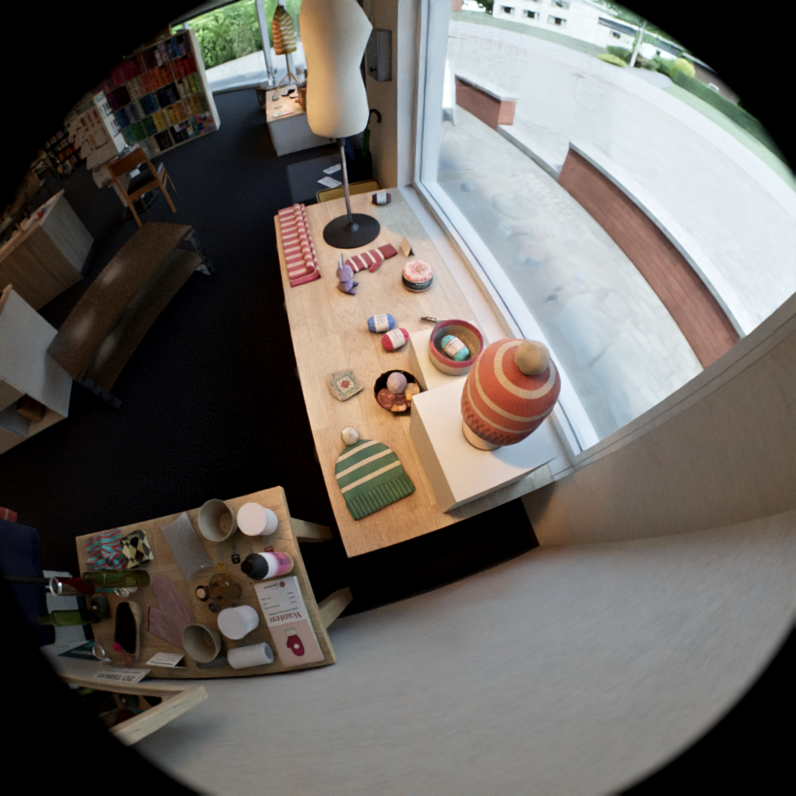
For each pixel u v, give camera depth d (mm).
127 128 2615
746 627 165
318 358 1292
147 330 1705
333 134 977
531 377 566
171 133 3084
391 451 1137
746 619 175
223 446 1594
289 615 630
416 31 909
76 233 1983
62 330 1387
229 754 231
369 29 644
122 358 1618
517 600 719
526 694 290
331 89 810
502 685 336
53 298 2077
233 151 2987
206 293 2012
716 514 449
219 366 1781
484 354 619
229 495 1495
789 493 281
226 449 1588
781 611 140
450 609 878
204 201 2519
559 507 1123
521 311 1409
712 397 434
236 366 1782
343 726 318
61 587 469
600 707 200
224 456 1573
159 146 3161
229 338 1859
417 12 811
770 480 322
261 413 1673
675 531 571
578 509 995
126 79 1927
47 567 1166
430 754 220
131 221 2509
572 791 107
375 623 977
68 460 1487
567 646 372
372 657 624
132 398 1686
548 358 528
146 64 1917
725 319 1558
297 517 1472
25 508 1295
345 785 179
